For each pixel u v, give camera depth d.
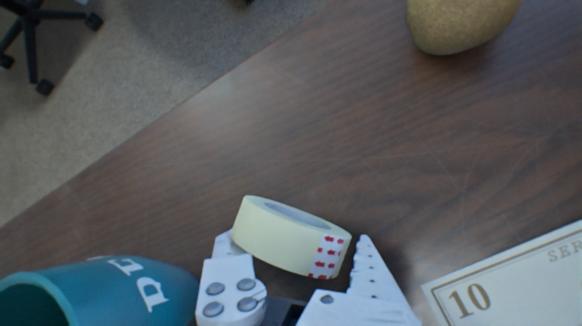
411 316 0.100
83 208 0.257
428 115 0.176
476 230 0.160
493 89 0.167
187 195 0.224
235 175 0.213
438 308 0.161
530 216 0.153
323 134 0.196
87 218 0.254
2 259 0.284
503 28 0.150
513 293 0.150
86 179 0.261
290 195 0.197
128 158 0.248
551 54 0.160
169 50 1.219
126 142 0.251
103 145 1.271
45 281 0.136
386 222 0.176
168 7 1.253
